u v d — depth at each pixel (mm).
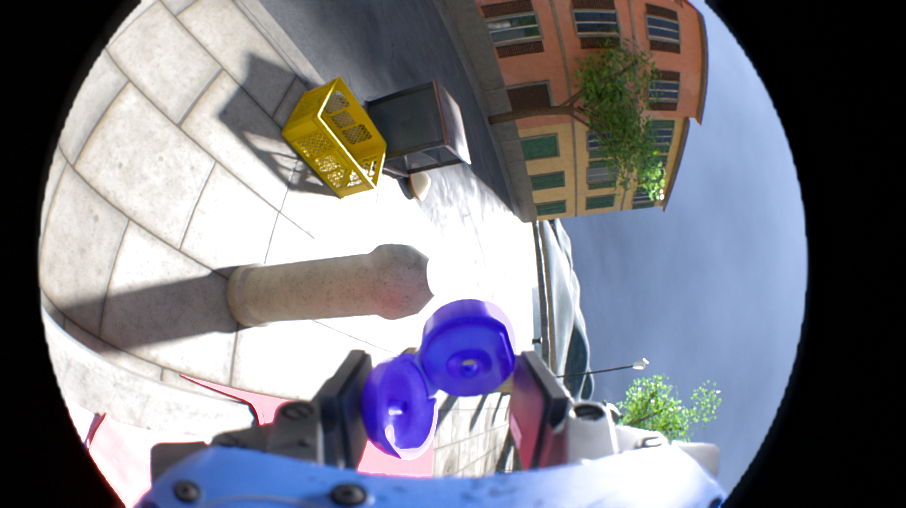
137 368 636
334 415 78
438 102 1930
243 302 1060
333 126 1862
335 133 1905
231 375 1029
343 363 100
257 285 1040
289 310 1003
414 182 2843
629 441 58
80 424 65
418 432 111
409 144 2051
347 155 1586
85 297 469
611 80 7955
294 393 1335
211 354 962
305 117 1412
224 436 59
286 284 986
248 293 1051
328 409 78
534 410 83
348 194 1877
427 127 1996
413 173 2658
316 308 962
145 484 118
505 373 114
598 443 54
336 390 81
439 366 114
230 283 1080
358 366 101
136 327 670
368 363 109
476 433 4195
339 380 87
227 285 1087
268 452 53
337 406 78
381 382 93
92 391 111
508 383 3569
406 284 844
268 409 327
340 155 1586
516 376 109
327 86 1511
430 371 116
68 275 392
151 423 171
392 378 112
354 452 83
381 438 88
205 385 351
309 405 76
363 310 923
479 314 111
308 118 1389
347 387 86
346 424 79
